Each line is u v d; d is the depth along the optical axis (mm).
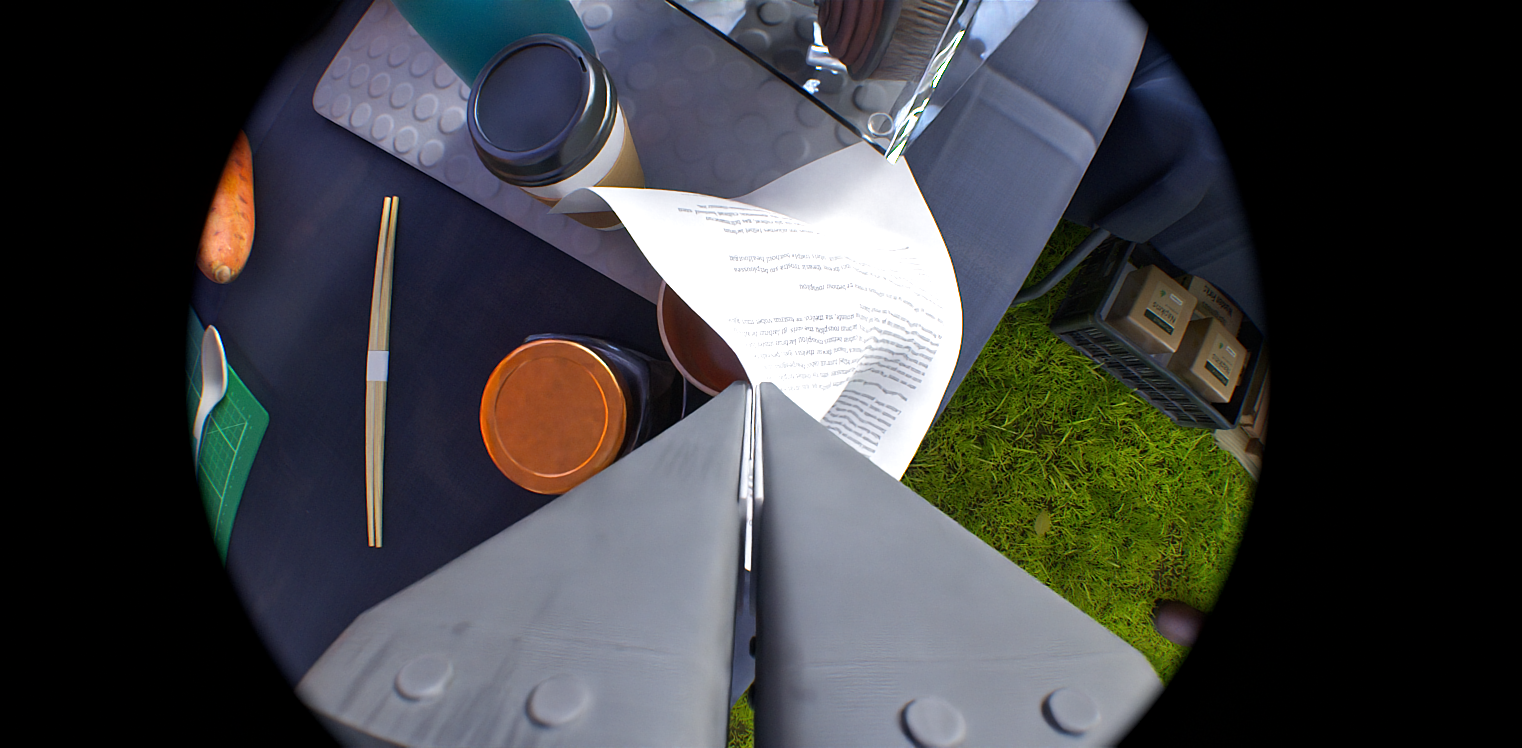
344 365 303
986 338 272
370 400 294
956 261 269
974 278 267
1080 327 854
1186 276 878
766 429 93
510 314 293
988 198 269
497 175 189
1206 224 303
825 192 271
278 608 302
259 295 315
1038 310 959
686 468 73
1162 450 911
